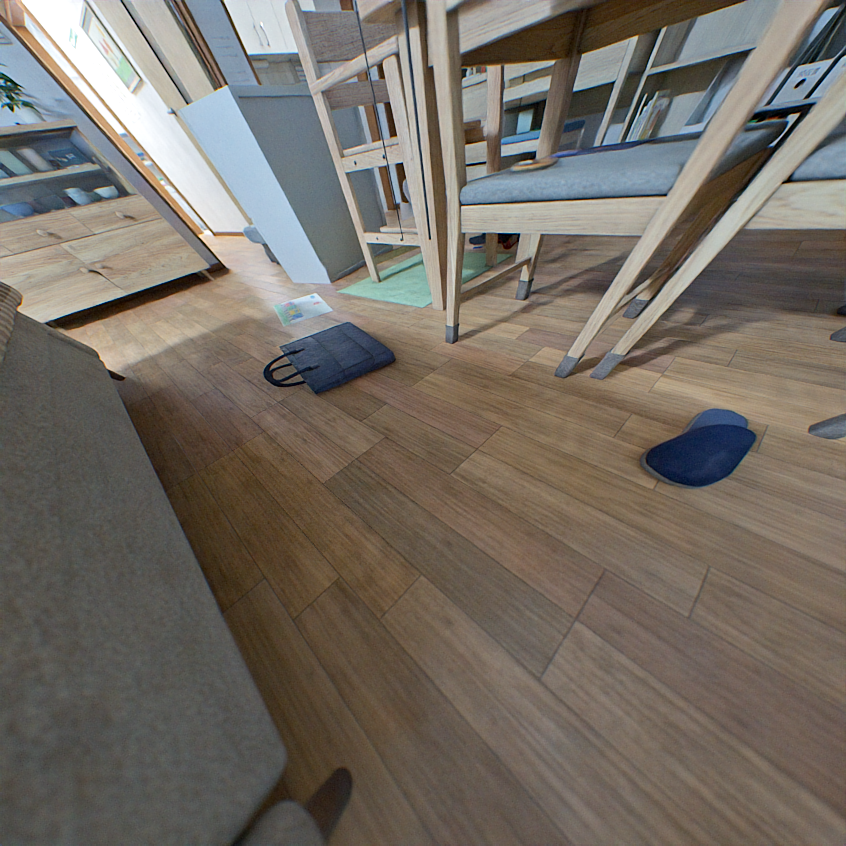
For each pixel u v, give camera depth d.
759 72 0.229
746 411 0.504
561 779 0.259
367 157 0.801
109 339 1.380
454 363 0.758
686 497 0.417
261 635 0.379
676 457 0.417
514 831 0.244
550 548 0.397
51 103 1.284
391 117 2.209
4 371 0.454
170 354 1.121
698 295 0.801
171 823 0.158
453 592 0.378
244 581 0.434
